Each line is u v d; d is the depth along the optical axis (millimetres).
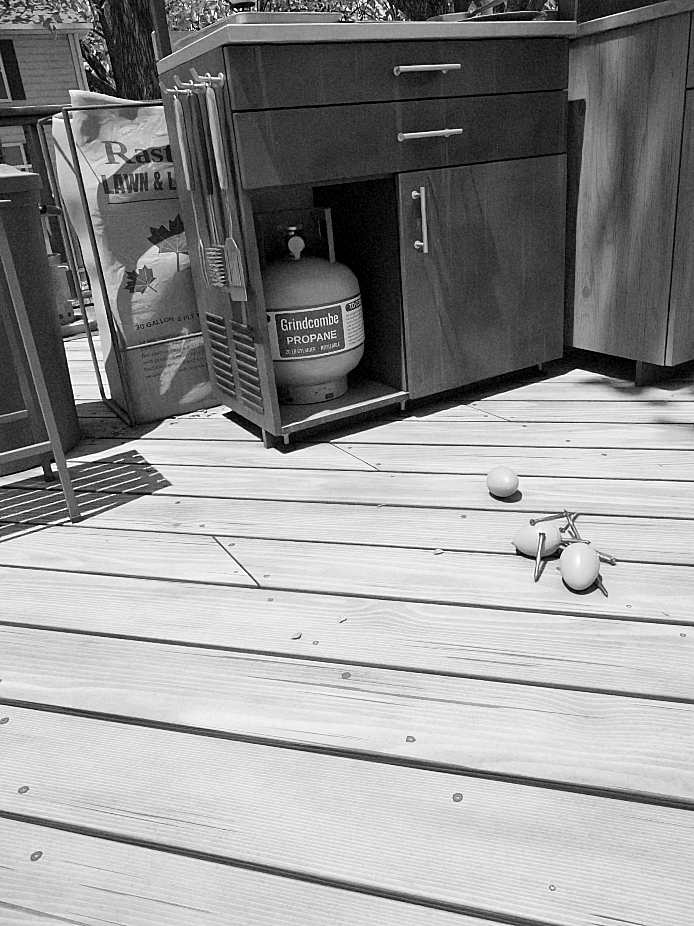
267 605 1150
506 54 1697
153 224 1906
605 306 1967
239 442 1843
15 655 1090
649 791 761
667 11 1594
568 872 686
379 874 703
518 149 1792
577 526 1289
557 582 1133
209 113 1446
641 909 647
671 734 830
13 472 1785
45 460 1698
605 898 660
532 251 1908
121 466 1767
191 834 766
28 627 1170
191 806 800
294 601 1153
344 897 684
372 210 1770
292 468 1661
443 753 836
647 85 1690
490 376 1961
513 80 1727
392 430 1820
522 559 1205
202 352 2065
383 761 846
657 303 1825
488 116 1721
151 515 1496
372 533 1336
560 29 1727
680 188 1690
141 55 6707
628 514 1312
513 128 1767
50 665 1060
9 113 3614
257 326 1621
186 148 1623
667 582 1105
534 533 1180
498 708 894
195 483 1626
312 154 1531
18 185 1628
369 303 1899
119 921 684
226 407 2123
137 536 1412
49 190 3867
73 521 1490
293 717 913
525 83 1747
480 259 1830
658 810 740
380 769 823
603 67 1776
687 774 777
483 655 988
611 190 1851
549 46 1750
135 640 1112
